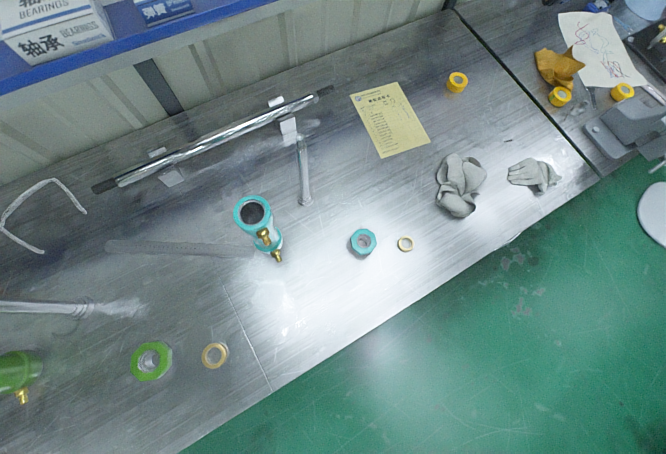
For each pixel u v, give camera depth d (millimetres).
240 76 839
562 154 830
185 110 839
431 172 782
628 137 818
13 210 673
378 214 734
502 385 1384
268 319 641
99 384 581
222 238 689
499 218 754
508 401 1364
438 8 1017
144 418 568
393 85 863
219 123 784
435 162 792
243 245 686
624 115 803
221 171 742
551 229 1655
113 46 460
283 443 1254
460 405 1346
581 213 1701
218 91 824
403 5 925
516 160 813
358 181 759
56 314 614
